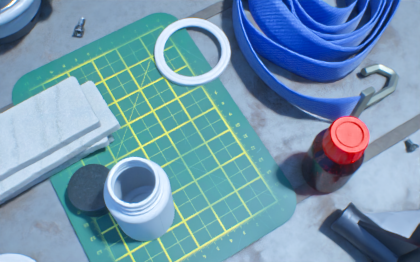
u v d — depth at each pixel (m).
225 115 0.448
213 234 0.406
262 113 0.453
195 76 0.463
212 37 0.484
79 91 0.409
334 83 0.465
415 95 0.460
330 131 0.356
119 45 0.476
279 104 0.456
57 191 0.419
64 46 0.479
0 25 0.432
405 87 0.464
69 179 0.424
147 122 0.445
